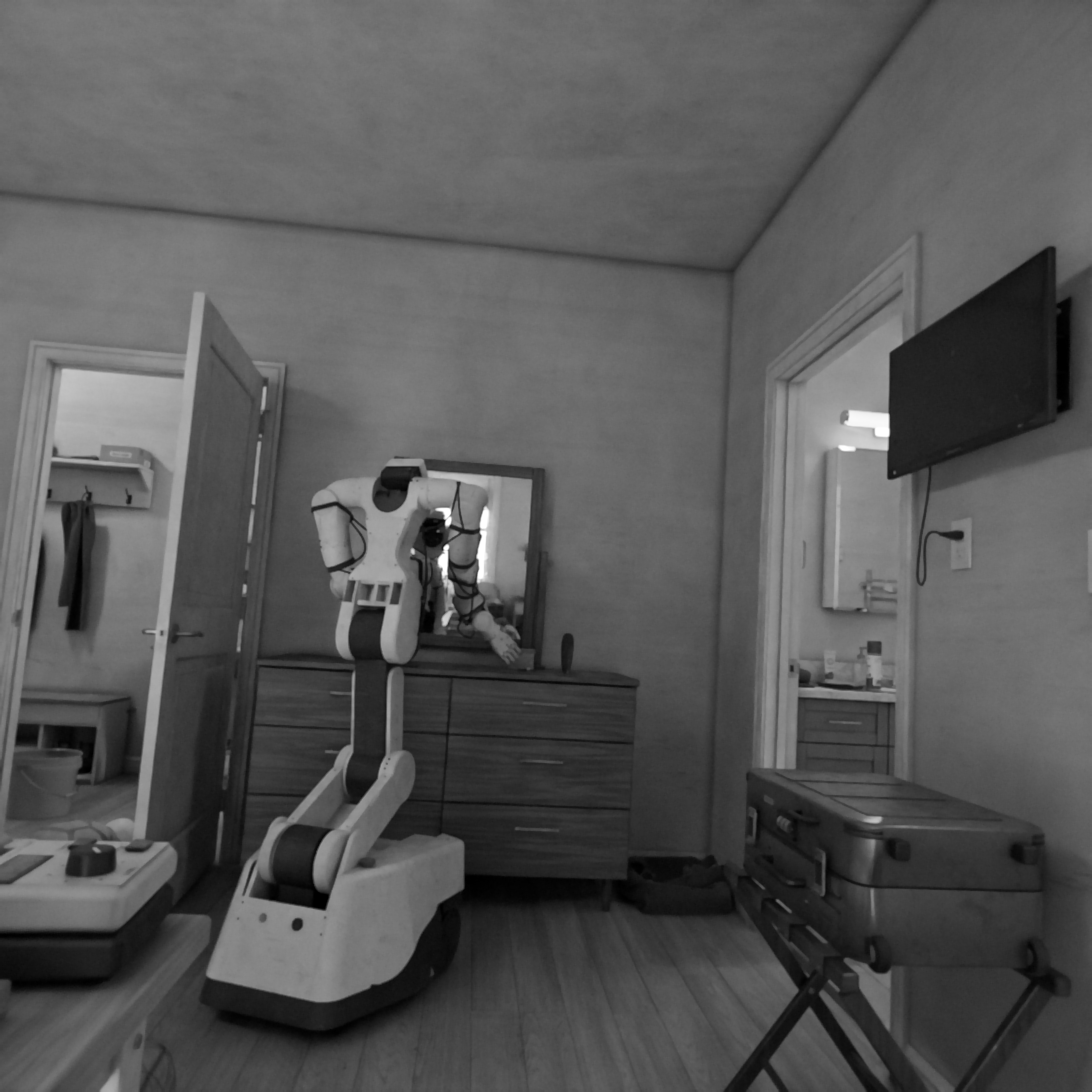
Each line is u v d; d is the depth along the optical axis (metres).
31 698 4.418
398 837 2.800
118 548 4.910
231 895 2.833
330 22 2.280
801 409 2.994
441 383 3.472
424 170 2.992
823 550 3.571
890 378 1.934
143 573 4.911
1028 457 1.574
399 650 2.293
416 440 3.437
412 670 2.850
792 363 2.830
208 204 3.341
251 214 3.402
